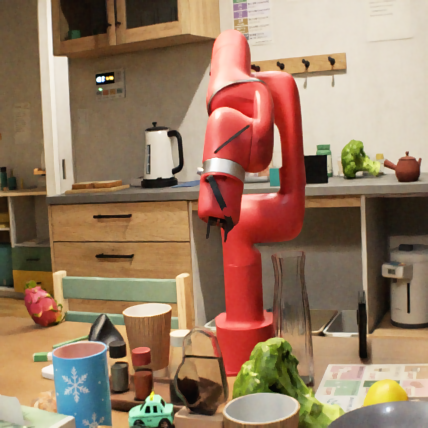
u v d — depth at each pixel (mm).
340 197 2838
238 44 1391
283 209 1432
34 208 6505
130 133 3728
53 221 3441
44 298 1908
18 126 6515
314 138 3305
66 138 5523
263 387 1037
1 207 6581
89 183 3454
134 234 3246
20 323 1980
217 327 1484
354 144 2997
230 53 1367
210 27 3348
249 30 3388
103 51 3511
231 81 1308
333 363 1467
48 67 5467
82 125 3841
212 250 3322
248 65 1379
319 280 3347
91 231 3348
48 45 5449
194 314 3169
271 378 1037
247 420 970
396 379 1334
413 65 3072
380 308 3067
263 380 1040
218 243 3383
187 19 3140
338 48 3213
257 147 1237
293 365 1113
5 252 6346
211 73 1375
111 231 3298
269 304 3469
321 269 3338
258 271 1466
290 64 3303
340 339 1620
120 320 1952
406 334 2790
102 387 1174
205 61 3505
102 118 3795
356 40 3173
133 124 3715
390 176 3018
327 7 3215
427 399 1221
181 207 3129
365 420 1010
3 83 6554
